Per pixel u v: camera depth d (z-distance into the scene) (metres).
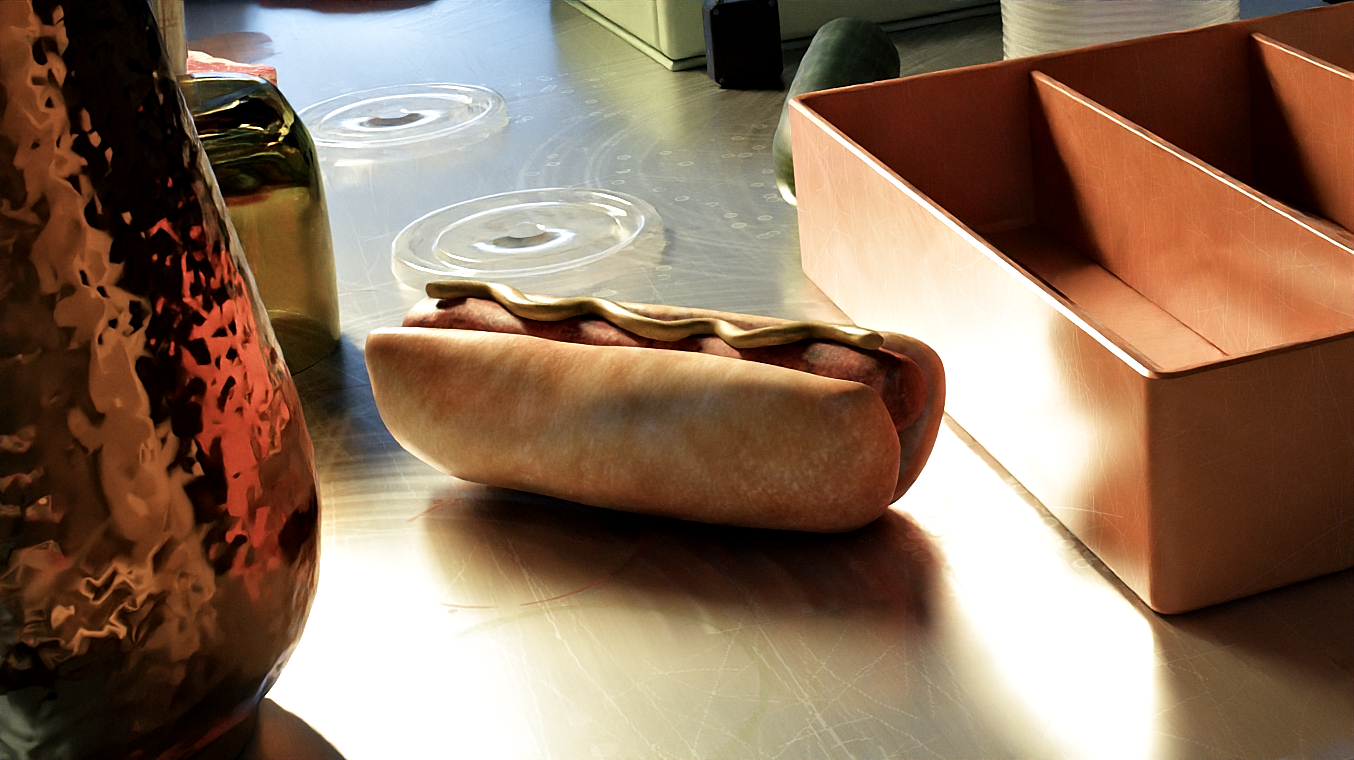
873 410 0.525
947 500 0.562
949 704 0.466
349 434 0.633
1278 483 0.491
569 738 0.465
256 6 1.202
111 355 0.412
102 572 0.405
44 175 0.406
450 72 1.028
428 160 0.894
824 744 0.455
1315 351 0.487
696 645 0.500
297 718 0.480
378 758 0.462
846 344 0.549
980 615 0.502
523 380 0.557
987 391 0.577
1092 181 0.699
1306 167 0.733
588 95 0.969
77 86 0.414
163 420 0.418
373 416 0.645
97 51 0.420
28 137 0.404
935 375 0.554
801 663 0.489
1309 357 0.487
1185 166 0.634
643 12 1.020
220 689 0.430
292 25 1.149
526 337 0.566
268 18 1.170
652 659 0.496
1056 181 0.727
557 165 0.873
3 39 0.403
